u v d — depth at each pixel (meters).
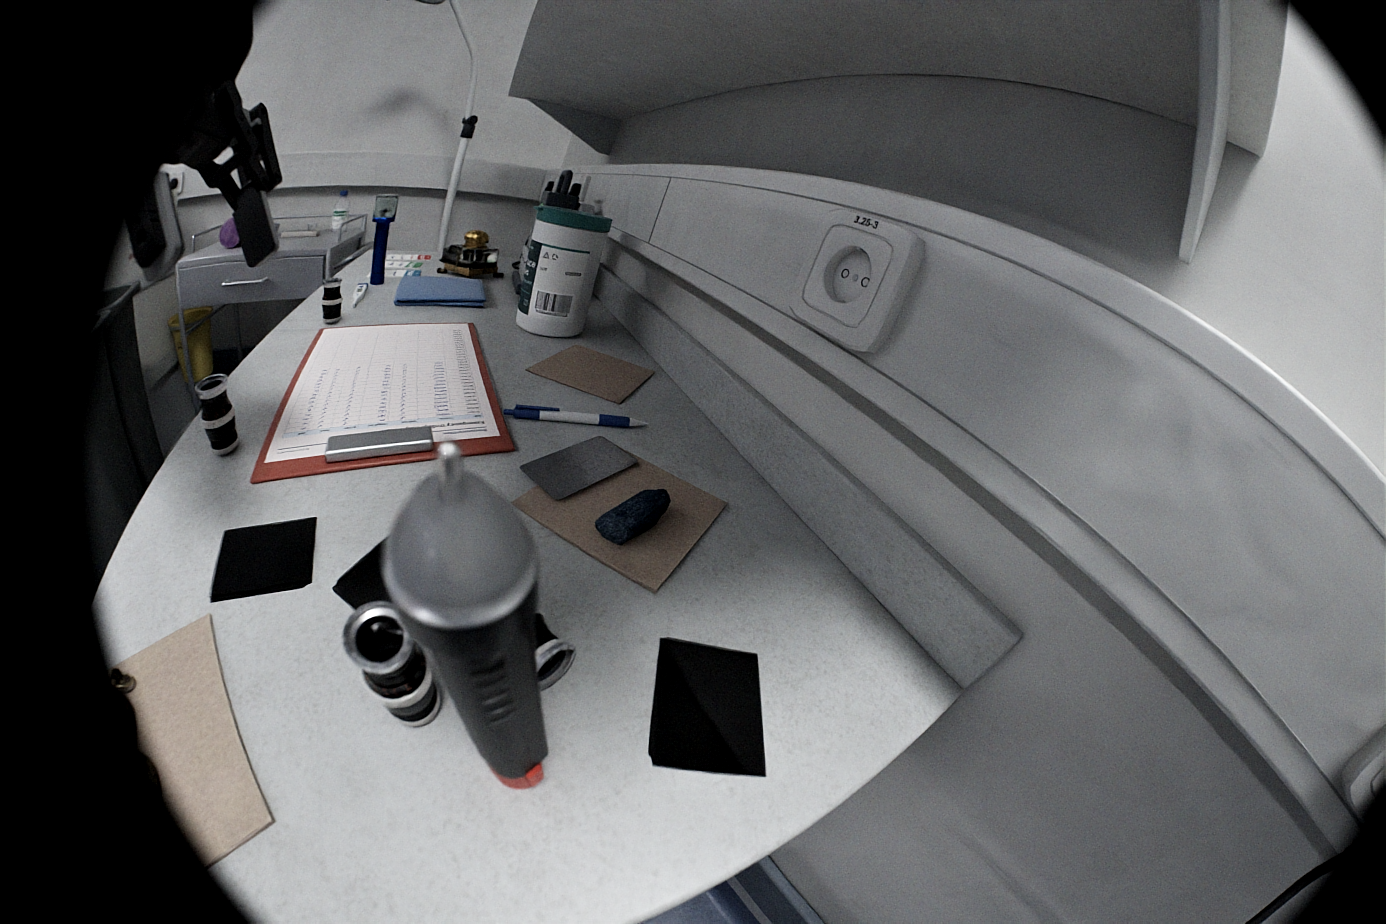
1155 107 0.121
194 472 0.103
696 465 0.382
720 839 0.134
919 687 0.247
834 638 0.264
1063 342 0.166
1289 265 0.092
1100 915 0.138
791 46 0.270
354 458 0.202
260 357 0.215
